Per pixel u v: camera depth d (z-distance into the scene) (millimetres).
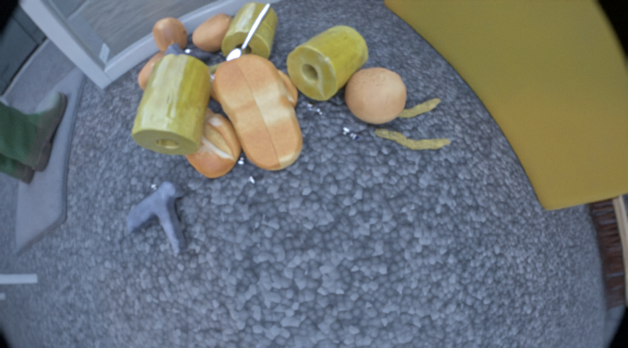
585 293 218
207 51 413
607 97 94
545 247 271
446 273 274
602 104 107
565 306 222
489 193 309
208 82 256
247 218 304
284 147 283
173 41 361
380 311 263
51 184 313
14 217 294
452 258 280
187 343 246
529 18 163
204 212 307
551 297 237
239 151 312
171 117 207
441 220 298
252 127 271
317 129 344
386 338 250
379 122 303
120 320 248
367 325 257
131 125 360
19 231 272
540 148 261
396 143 336
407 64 391
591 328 175
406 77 380
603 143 124
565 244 267
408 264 281
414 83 375
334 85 289
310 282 278
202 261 285
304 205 309
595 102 119
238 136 281
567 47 128
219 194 315
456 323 249
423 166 324
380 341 249
